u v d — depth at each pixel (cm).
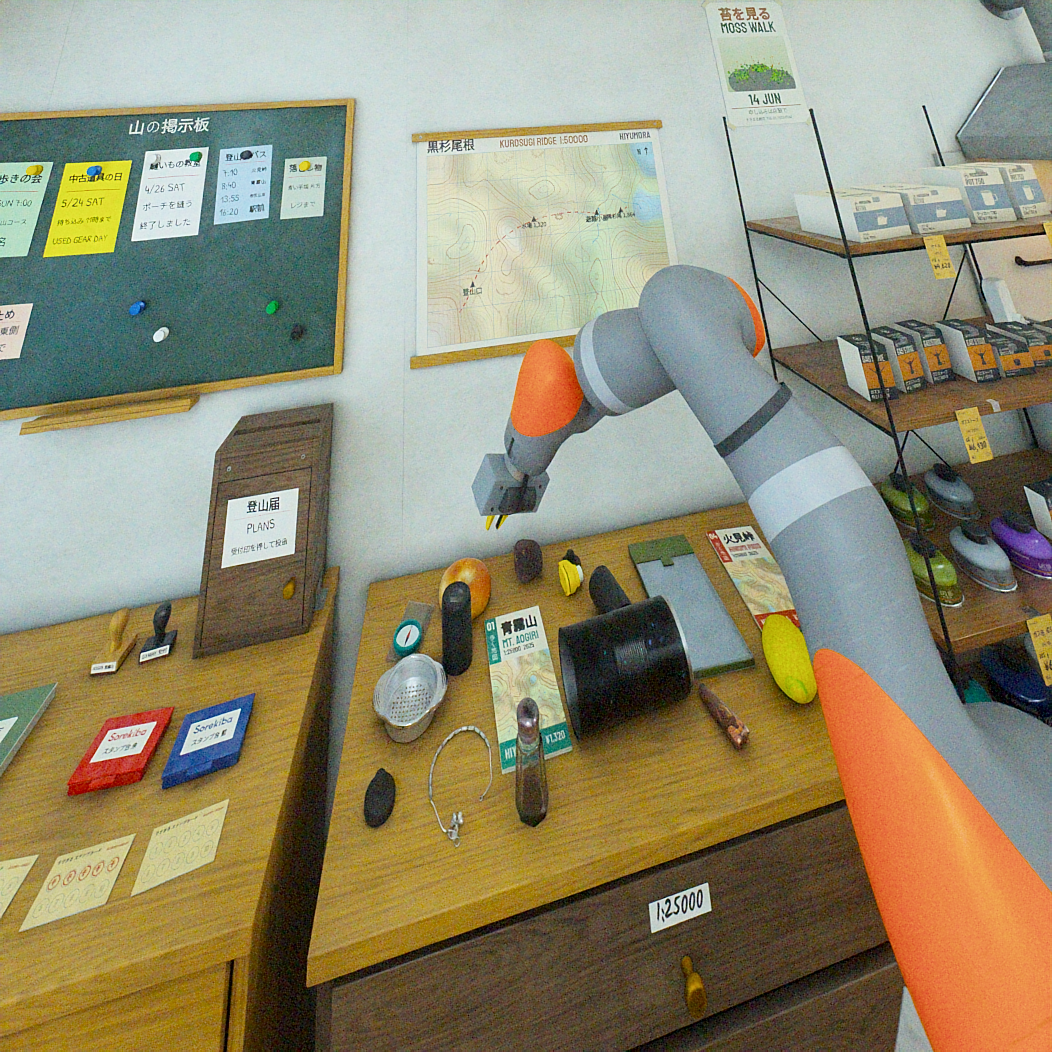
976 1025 26.0
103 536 89.0
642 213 123.8
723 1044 52.8
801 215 109.4
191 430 95.9
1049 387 92.4
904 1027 44.8
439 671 73.2
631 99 133.9
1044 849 28.9
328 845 57.5
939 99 150.6
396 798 61.3
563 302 114.0
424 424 102.4
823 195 105.8
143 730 65.9
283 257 106.9
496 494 77.7
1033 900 27.6
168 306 100.7
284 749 64.1
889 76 150.4
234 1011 49.3
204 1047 47.3
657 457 107.3
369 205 114.4
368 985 50.2
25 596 85.0
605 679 67.1
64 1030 46.4
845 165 138.0
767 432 49.7
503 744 65.7
